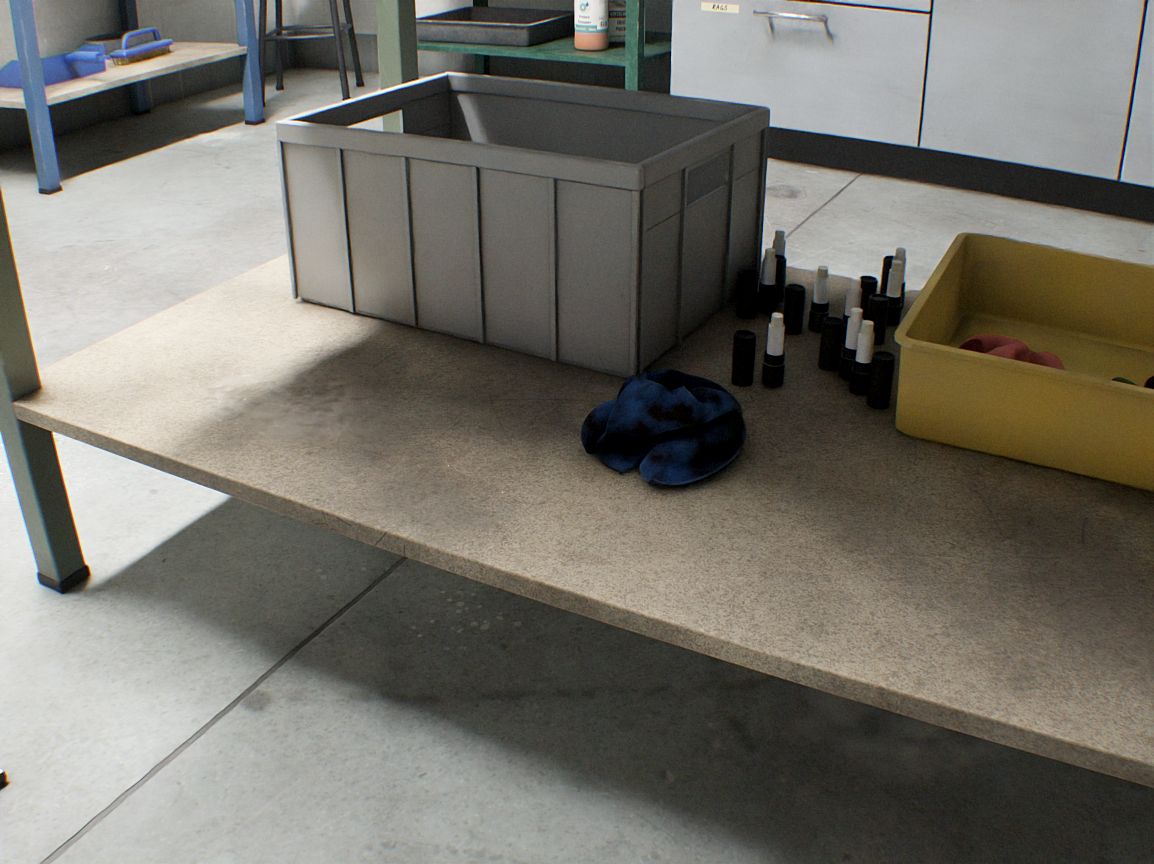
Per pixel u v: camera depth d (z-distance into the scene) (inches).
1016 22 84.33
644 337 40.21
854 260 77.96
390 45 54.96
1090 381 32.40
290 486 33.99
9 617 41.81
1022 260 44.09
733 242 45.52
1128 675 25.78
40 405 39.00
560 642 41.09
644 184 37.11
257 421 37.79
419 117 51.35
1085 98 84.21
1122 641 26.95
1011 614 28.11
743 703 38.04
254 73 115.83
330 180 43.72
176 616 42.19
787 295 43.53
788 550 30.90
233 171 100.88
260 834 32.63
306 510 33.20
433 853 32.18
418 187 41.61
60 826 32.46
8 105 94.28
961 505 32.87
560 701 38.23
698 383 35.79
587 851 32.29
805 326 44.93
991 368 34.02
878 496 33.38
